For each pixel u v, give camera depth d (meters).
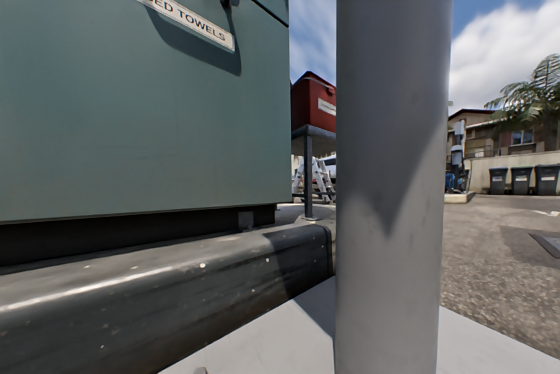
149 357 0.226
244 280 0.311
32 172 0.214
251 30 0.389
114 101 0.256
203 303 0.268
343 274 0.162
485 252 0.647
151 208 0.289
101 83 0.247
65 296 0.184
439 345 0.251
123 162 0.265
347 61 0.145
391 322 0.135
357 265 0.146
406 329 0.134
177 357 0.245
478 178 6.509
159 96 0.290
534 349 0.245
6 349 0.160
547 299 0.375
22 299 0.171
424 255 0.133
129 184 0.271
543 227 1.054
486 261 0.568
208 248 0.307
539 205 2.365
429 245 0.134
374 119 0.130
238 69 0.374
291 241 0.385
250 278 0.319
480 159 6.437
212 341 0.272
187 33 0.311
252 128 0.401
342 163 0.157
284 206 0.994
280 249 0.363
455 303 0.362
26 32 0.207
